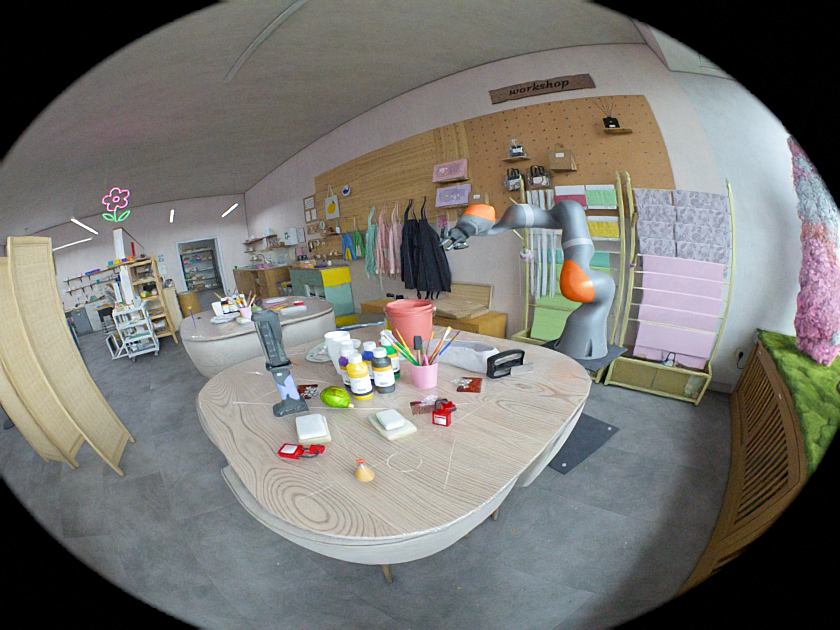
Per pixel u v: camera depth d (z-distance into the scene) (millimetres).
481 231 1159
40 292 711
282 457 531
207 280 9844
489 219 1113
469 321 2456
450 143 2270
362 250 3707
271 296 5429
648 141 1153
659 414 1334
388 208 3165
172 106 1484
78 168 1719
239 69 1228
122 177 2866
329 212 3970
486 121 1918
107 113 955
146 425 1488
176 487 963
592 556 530
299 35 887
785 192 516
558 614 251
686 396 1366
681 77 523
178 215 5793
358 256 3853
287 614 316
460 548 727
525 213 1087
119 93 739
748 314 1105
